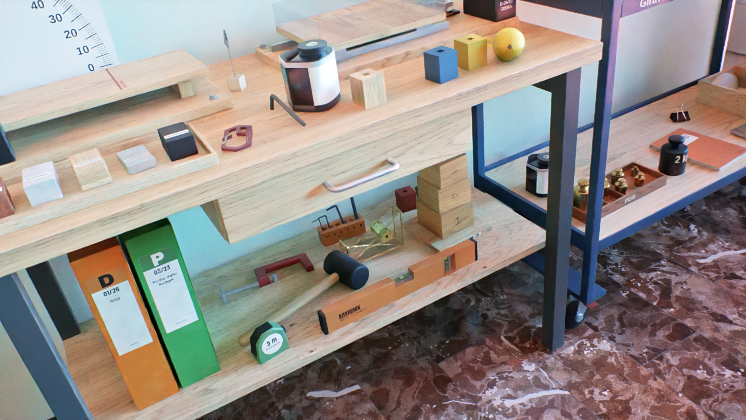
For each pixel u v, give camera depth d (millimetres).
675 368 1519
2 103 1070
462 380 1565
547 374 1550
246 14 1356
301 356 1250
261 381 1214
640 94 2151
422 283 1380
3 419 1465
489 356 1622
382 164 1055
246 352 1278
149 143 1011
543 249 1499
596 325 1671
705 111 1989
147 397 1174
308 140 965
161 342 1315
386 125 1010
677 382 1484
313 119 1031
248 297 1429
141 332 1109
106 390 1233
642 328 1643
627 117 2017
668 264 1846
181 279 1111
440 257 1382
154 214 874
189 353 1186
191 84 1127
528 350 1624
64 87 1104
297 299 1352
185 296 1130
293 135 987
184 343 1171
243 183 924
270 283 1452
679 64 2191
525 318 1725
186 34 1310
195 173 914
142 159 929
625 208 1588
